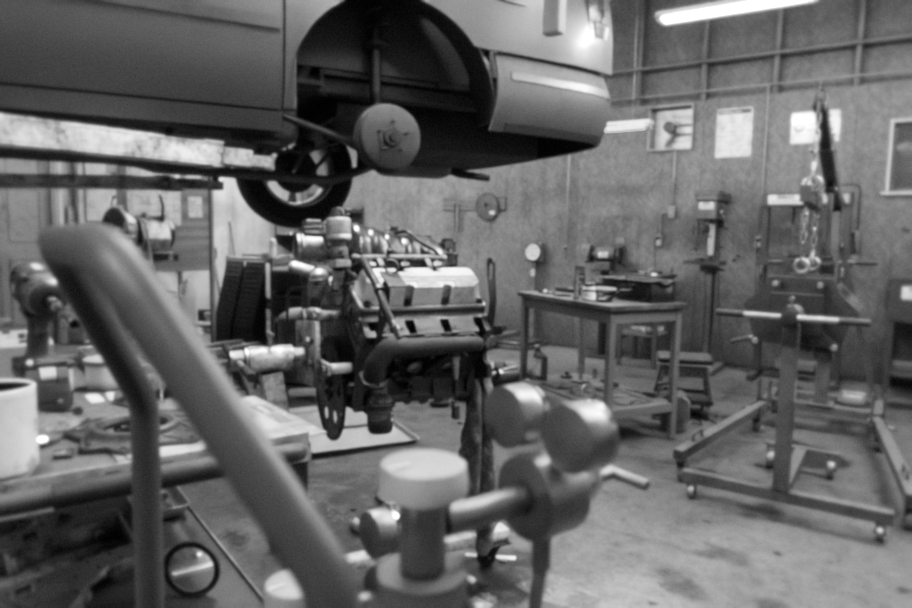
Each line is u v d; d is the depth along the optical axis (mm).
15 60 1922
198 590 1281
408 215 8147
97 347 561
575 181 6907
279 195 8830
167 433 1059
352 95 2708
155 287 303
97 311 539
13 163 6281
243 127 2245
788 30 5835
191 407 296
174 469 844
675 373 3840
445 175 3966
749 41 6014
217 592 1300
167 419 1109
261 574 2272
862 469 3434
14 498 747
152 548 630
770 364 5996
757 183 5948
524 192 7244
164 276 7535
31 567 1346
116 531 1452
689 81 6326
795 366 2714
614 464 3442
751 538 2615
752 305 2962
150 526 627
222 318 6155
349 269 1870
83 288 522
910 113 5292
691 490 2987
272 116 2272
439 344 1808
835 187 3657
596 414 466
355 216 8626
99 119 2106
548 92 2724
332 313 1944
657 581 2273
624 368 5988
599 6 2870
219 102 2187
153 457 624
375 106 2521
